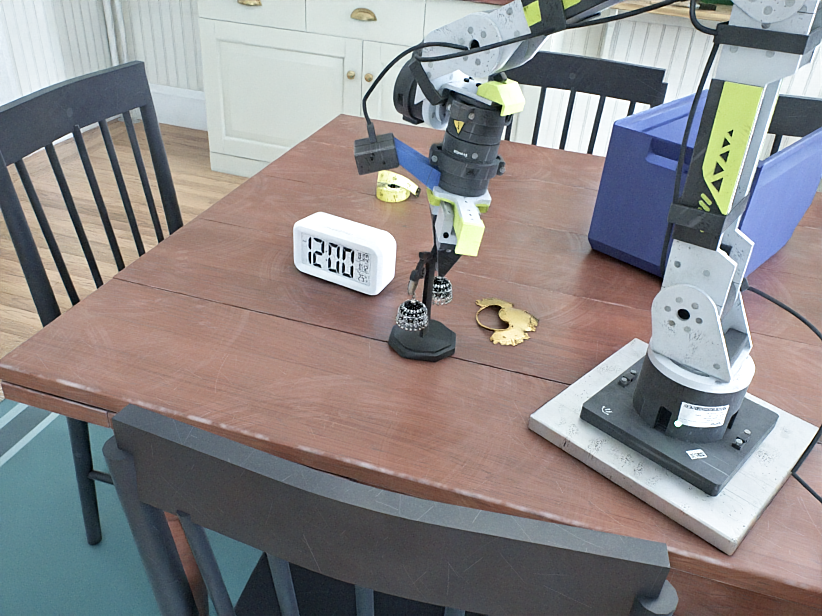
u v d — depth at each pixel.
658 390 0.649
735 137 0.533
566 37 2.880
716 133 0.540
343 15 2.622
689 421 0.641
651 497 0.622
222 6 2.743
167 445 0.473
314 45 2.712
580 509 0.618
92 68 3.439
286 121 2.909
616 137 0.948
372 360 0.783
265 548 0.487
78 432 1.255
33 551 1.408
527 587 0.439
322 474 0.452
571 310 0.902
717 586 0.658
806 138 0.952
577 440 0.667
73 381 0.718
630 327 0.877
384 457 0.656
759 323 0.906
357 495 0.439
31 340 0.771
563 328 0.864
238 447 0.467
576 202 1.203
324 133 1.416
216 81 2.912
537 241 1.065
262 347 0.789
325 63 2.738
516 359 0.803
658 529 0.605
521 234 1.081
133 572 1.383
